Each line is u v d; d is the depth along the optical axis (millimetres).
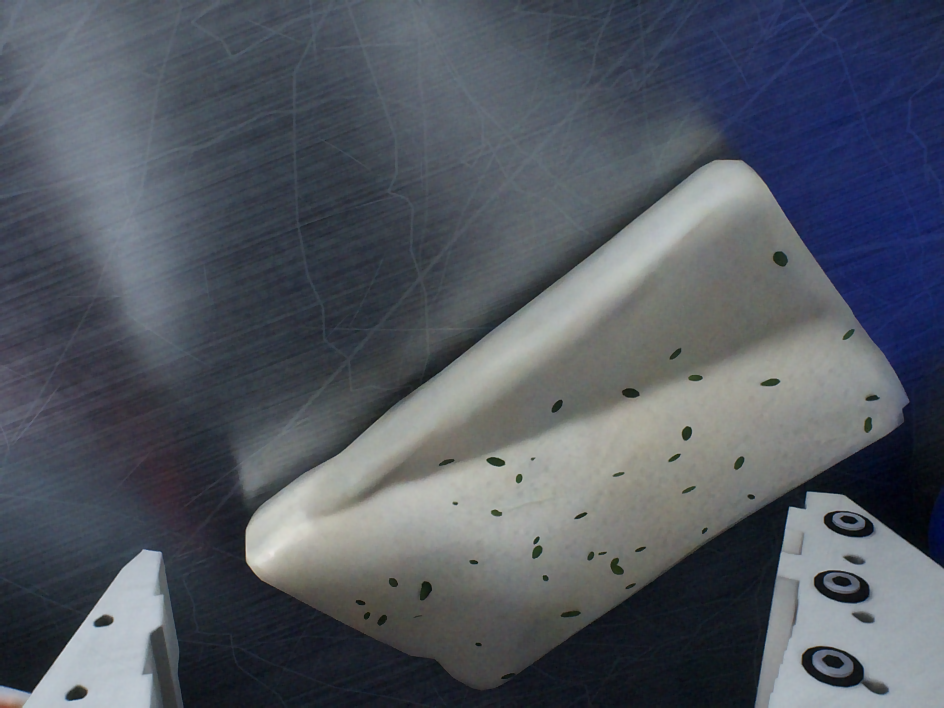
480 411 117
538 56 100
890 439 153
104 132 95
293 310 113
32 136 94
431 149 104
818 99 111
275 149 100
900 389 131
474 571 136
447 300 117
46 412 115
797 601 95
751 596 173
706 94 107
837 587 96
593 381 117
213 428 122
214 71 94
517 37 98
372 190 106
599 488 131
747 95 108
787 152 114
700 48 104
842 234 124
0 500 122
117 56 91
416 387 125
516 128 105
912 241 128
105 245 103
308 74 96
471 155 106
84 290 106
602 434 125
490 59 99
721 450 132
